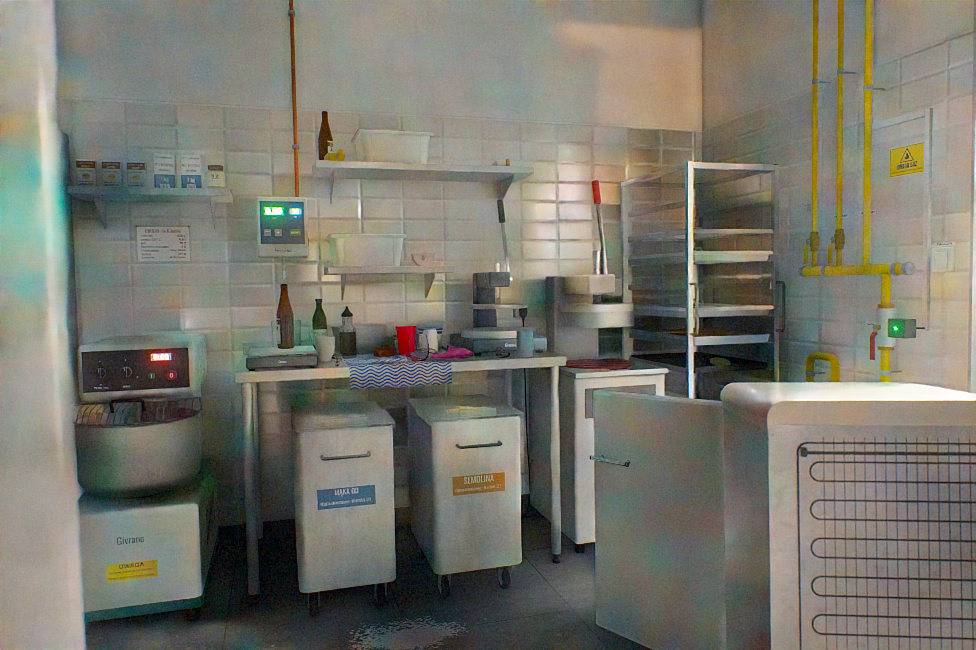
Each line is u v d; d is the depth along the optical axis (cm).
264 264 329.3
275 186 329.1
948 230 249.4
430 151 348.9
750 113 350.8
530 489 365.4
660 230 386.5
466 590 278.5
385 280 345.5
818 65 306.2
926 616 157.3
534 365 294.3
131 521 246.5
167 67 314.1
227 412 327.6
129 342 269.5
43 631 66.9
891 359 274.4
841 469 159.4
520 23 358.9
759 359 350.2
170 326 319.1
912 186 262.9
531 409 360.1
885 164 274.2
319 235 335.7
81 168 288.4
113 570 245.5
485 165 324.1
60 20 301.6
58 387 74.5
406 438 351.9
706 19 383.7
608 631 244.0
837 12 295.0
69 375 78.5
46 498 69.0
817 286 310.9
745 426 181.9
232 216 324.4
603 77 373.0
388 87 341.7
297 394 336.1
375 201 342.4
